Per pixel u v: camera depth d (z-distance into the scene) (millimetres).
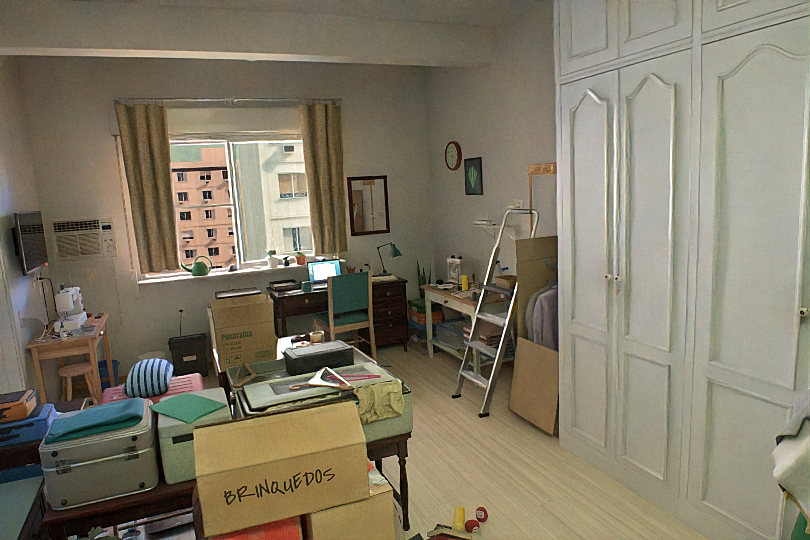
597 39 2706
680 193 2368
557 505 2764
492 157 4803
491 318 4031
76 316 4185
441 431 3688
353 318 5029
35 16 3271
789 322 1986
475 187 5091
